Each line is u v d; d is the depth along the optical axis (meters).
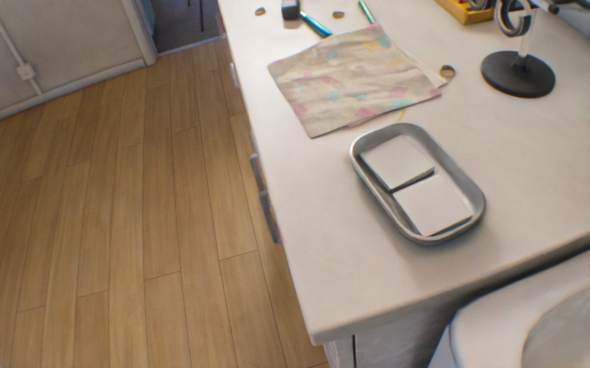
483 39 0.576
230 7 0.750
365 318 0.336
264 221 1.499
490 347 0.318
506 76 0.496
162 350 1.221
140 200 1.651
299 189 0.432
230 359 1.181
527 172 0.405
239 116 1.910
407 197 0.393
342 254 0.376
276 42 0.635
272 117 0.514
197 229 1.516
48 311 1.355
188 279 1.381
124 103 2.139
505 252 0.351
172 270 1.413
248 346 1.202
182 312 1.302
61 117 2.167
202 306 1.308
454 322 0.341
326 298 0.350
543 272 0.352
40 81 2.228
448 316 0.403
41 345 1.266
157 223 1.560
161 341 1.242
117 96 2.199
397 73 0.533
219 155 1.757
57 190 1.770
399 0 0.684
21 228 1.646
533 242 0.353
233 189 1.620
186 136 1.872
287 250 0.387
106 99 2.200
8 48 2.016
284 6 0.660
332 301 0.347
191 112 1.986
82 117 2.125
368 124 0.483
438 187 0.396
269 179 0.447
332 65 0.564
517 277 0.381
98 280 1.421
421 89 0.506
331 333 0.340
